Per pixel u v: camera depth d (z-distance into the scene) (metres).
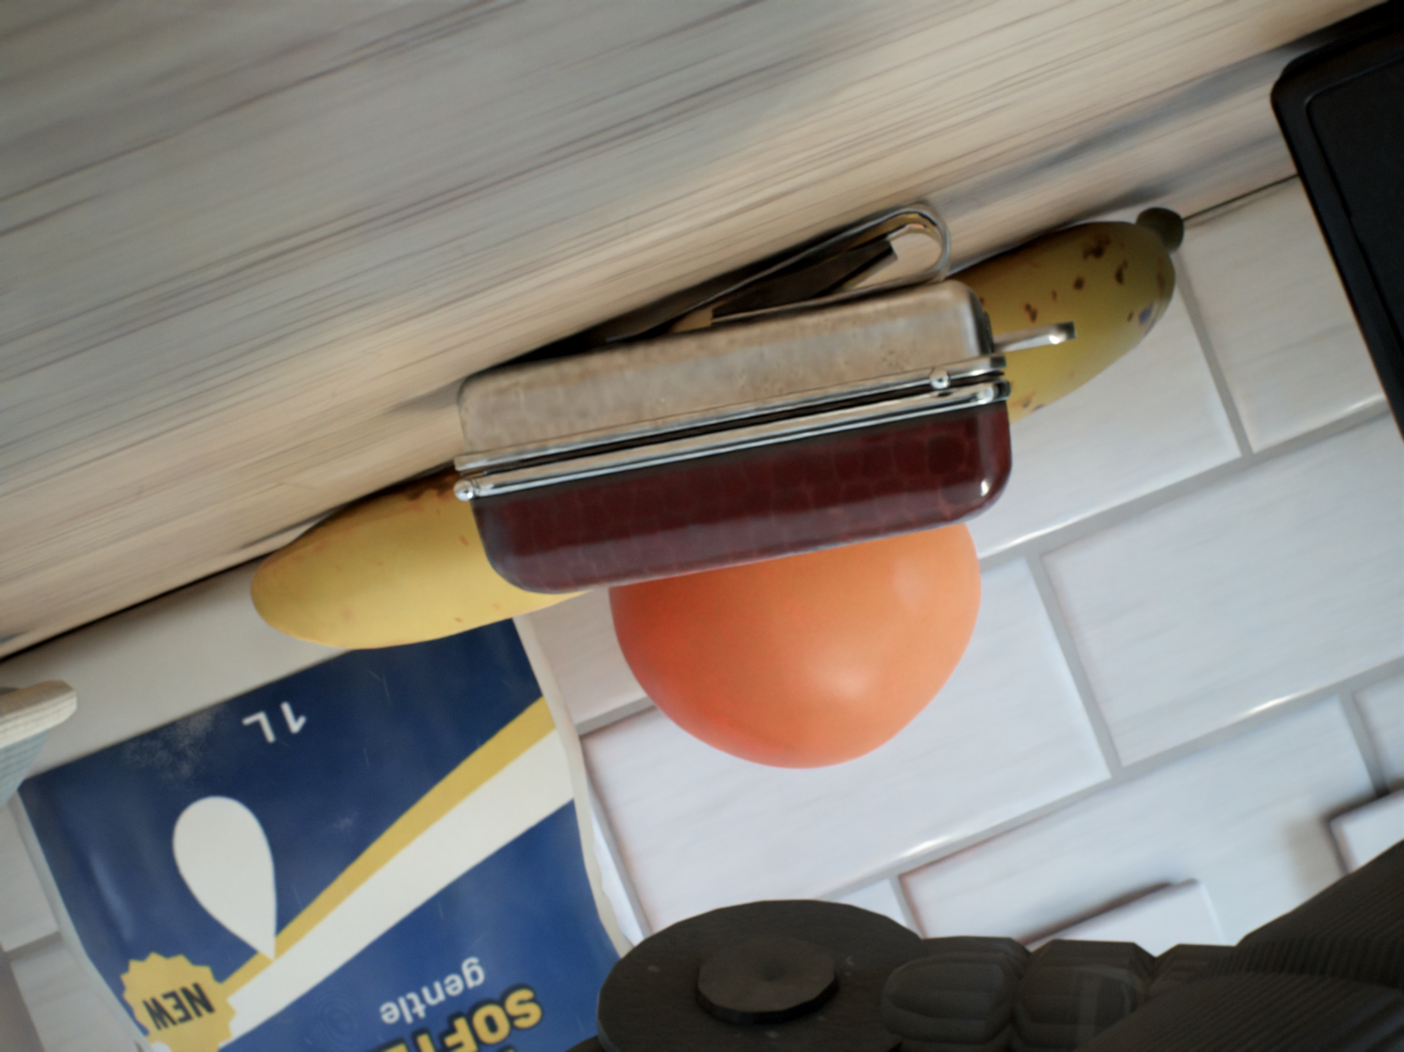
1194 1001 0.051
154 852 0.405
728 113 0.087
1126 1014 0.081
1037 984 0.084
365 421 0.176
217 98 0.052
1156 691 0.654
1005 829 0.652
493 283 0.114
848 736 0.552
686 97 0.079
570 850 0.429
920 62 0.094
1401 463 0.659
